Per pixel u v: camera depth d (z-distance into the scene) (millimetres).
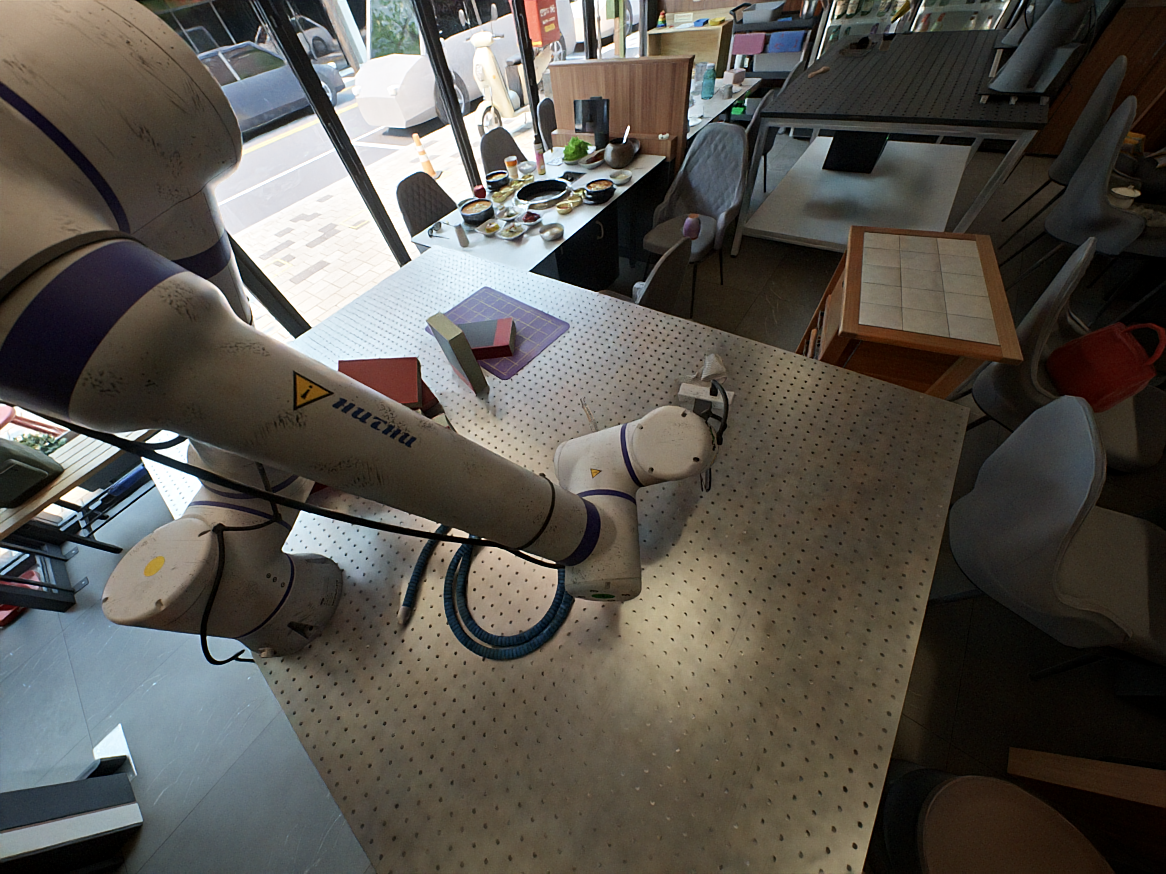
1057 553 751
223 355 216
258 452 240
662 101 2085
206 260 307
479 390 1034
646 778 524
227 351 218
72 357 173
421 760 574
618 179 2018
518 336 1151
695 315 2412
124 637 1691
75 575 1936
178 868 1188
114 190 214
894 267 1109
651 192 2424
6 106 172
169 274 203
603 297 1212
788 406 856
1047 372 1272
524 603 689
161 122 234
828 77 2207
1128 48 2384
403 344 1221
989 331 916
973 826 714
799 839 468
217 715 1443
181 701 1492
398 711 617
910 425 782
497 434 936
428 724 600
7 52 177
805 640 592
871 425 796
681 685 581
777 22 3318
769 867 458
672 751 537
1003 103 1663
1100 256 2191
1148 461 1064
